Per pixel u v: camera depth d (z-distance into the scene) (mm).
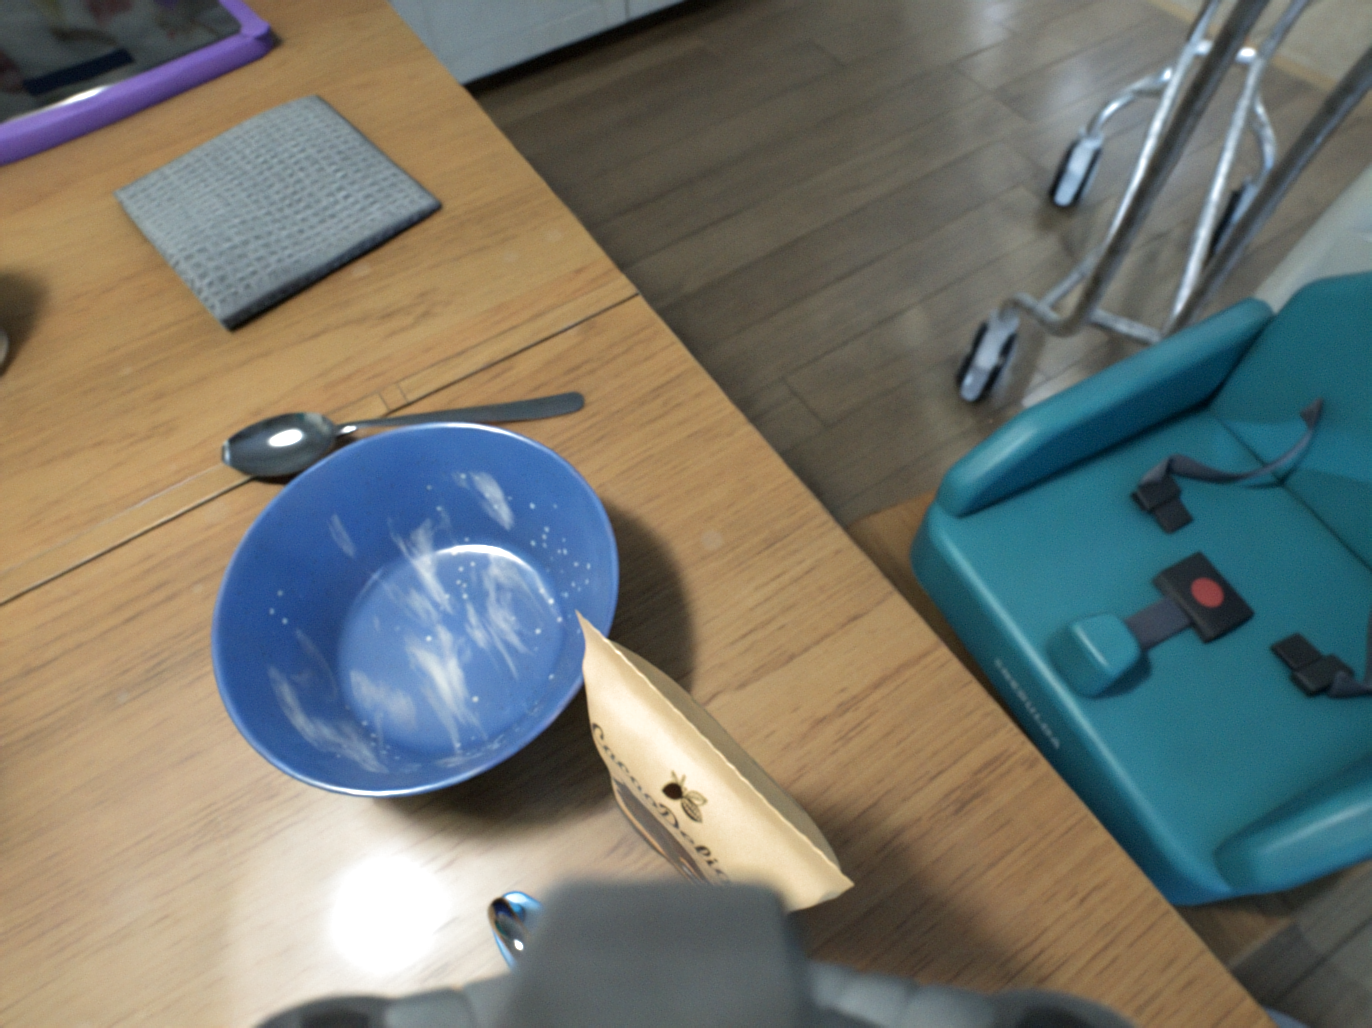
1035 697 602
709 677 357
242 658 308
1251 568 623
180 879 320
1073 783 599
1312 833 472
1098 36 1924
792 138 1750
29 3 626
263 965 304
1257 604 608
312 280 484
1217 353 624
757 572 382
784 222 1617
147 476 419
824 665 358
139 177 545
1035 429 601
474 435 351
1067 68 1859
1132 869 313
